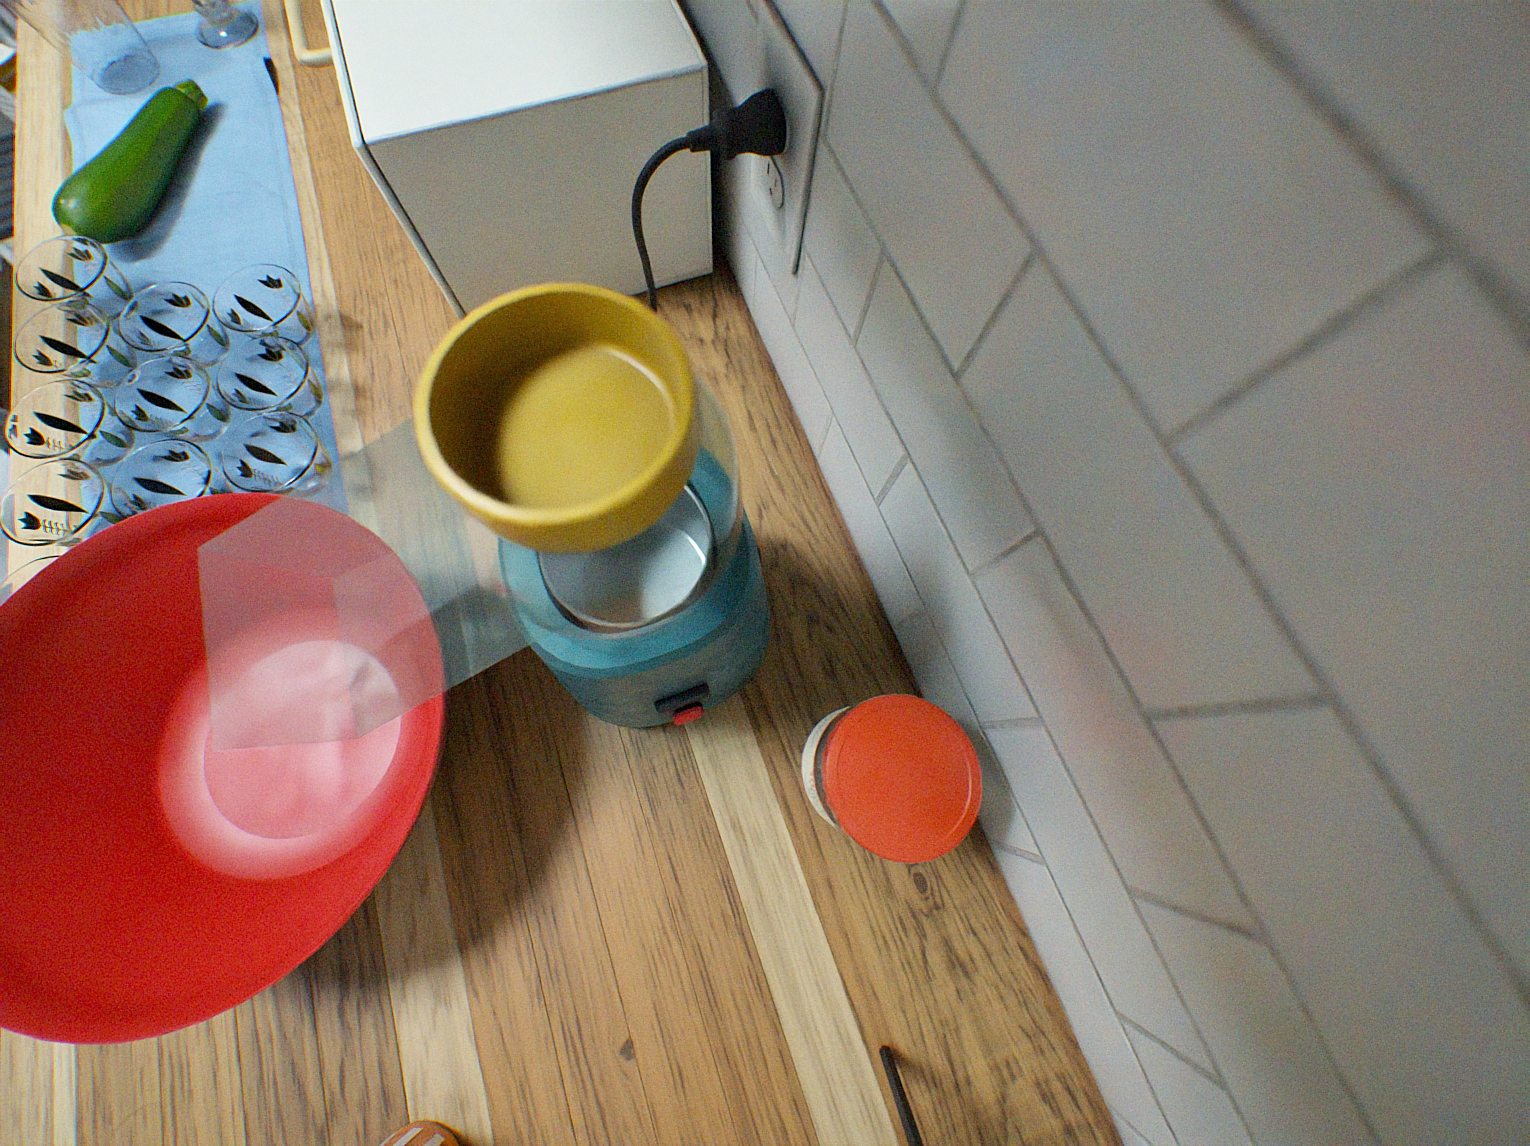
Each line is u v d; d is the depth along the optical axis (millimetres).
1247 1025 229
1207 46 137
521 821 420
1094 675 249
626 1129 366
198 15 675
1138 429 188
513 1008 385
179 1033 376
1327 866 175
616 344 208
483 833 417
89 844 362
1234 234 144
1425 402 120
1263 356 147
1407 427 124
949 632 371
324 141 620
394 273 568
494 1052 377
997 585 299
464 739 436
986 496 283
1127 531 206
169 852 383
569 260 501
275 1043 376
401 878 407
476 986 388
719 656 325
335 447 507
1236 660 182
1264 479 156
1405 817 150
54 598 362
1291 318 138
